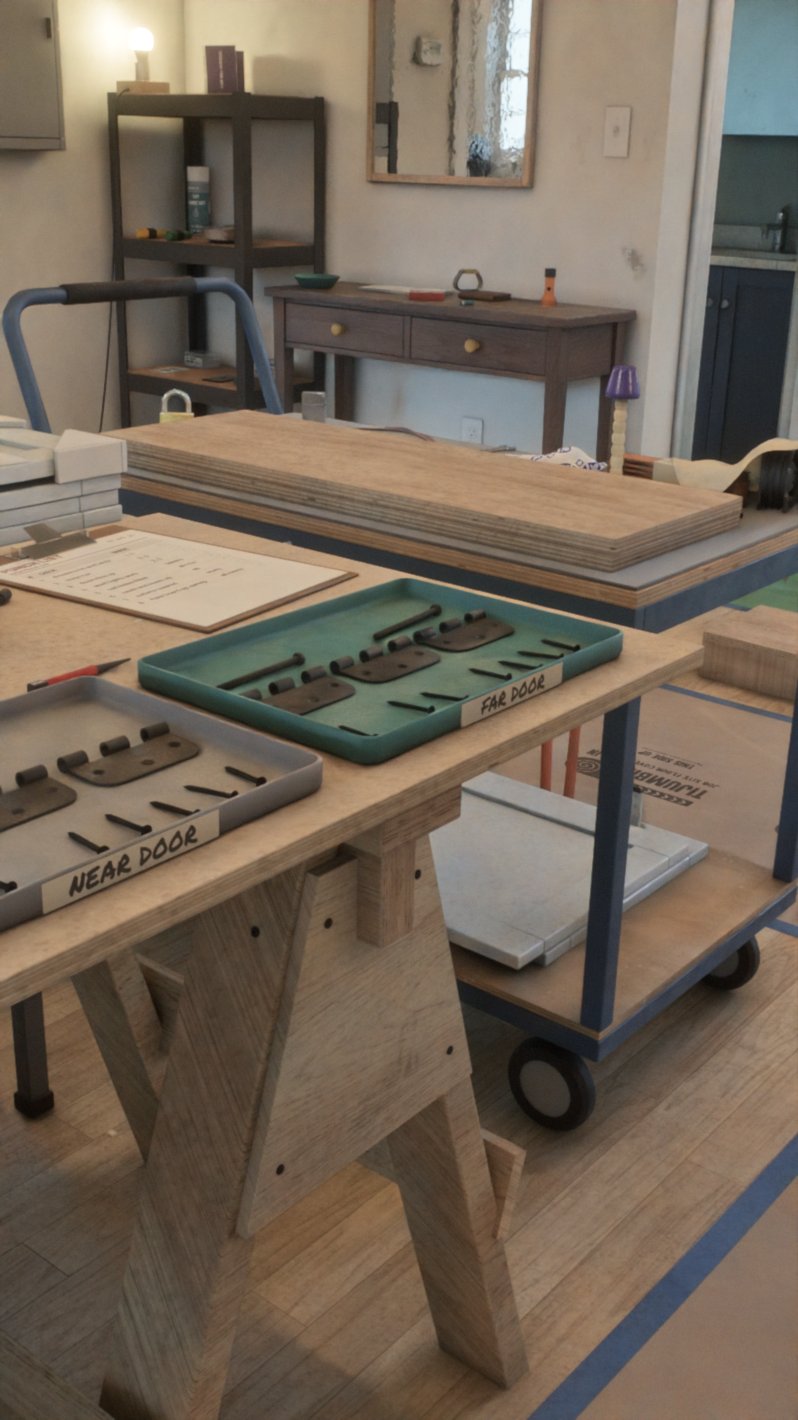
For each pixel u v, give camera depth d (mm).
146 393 4509
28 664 1170
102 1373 1494
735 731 3210
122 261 4422
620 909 1701
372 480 1835
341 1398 1472
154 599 1331
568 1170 1811
